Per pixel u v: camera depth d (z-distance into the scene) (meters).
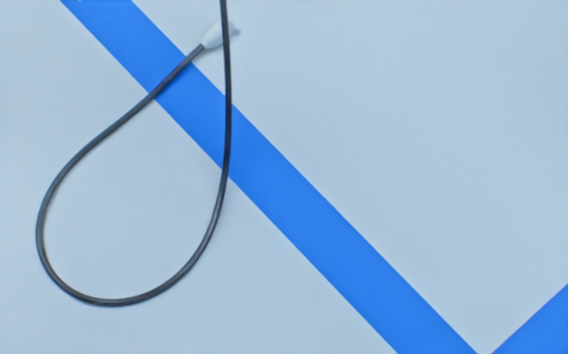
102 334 0.943
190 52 1.011
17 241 0.970
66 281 0.958
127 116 0.997
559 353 0.925
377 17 1.023
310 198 0.973
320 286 0.949
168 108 1.003
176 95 1.006
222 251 0.961
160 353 0.937
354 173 0.979
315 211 0.969
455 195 0.969
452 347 0.930
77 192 0.982
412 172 0.977
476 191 0.970
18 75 1.018
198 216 0.972
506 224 0.960
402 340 0.933
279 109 0.999
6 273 0.962
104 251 0.965
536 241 0.955
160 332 0.942
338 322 0.940
